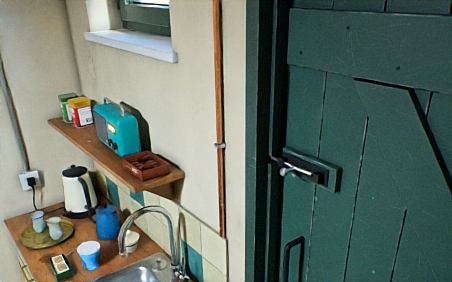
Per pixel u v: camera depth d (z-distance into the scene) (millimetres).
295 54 951
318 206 1066
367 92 831
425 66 723
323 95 947
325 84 935
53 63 1936
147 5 1565
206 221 1411
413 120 771
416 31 719
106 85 1772
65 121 1949
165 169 1403
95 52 1760
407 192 825
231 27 1011
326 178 983
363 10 807
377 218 927
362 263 1003
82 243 1687
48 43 1893
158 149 1546
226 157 1197
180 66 1250
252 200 1135
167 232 1685
